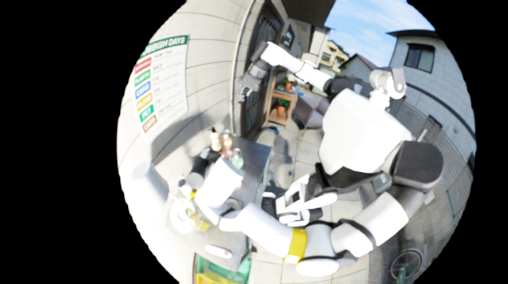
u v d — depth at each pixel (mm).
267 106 2247
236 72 707
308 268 108
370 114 207
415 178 105
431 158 90
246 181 561
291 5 565
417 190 99
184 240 170
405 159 139
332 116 327
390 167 186
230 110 841
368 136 194
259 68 378
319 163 482
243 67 771
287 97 2022
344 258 109
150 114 129
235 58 570
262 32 708
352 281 472
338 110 298
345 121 266
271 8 485
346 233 150
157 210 79
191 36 142
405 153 145
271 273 563
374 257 742
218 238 283
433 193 649
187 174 446
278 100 3216
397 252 686
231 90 728
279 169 1656
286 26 1135
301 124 2900
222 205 195
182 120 352
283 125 2615
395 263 495
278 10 611
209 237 264
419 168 106
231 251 263
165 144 255
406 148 147
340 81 401
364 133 203
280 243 148
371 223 130
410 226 824
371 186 1884
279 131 2388
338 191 481
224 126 840
